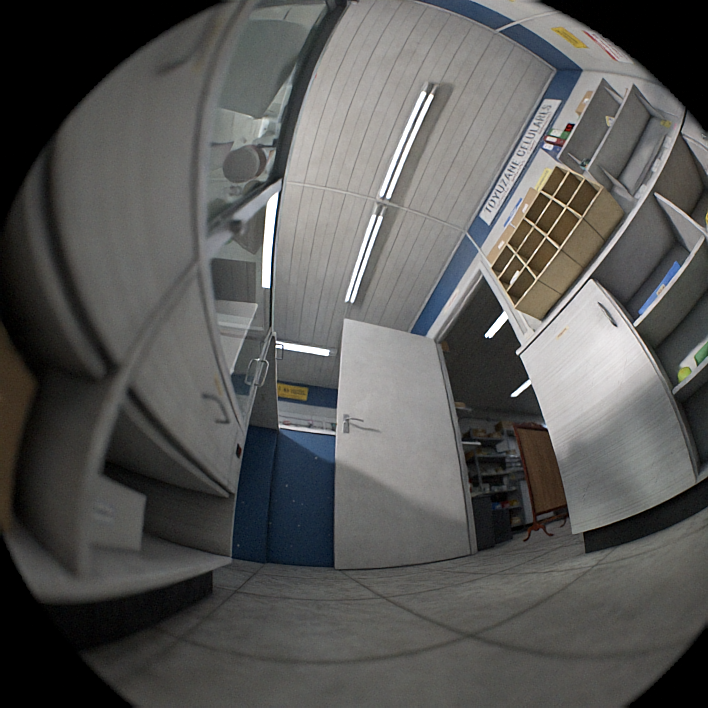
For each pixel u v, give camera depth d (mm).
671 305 424
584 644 105
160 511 474
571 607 228
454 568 1052
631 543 378
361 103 1195
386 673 170
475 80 917
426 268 2633
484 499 1963
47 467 63
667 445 359
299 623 344
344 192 1896
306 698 100
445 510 1669
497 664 147
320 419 4037
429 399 2207
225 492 557
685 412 442
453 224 2186
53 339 77
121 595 100
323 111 1231
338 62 820
